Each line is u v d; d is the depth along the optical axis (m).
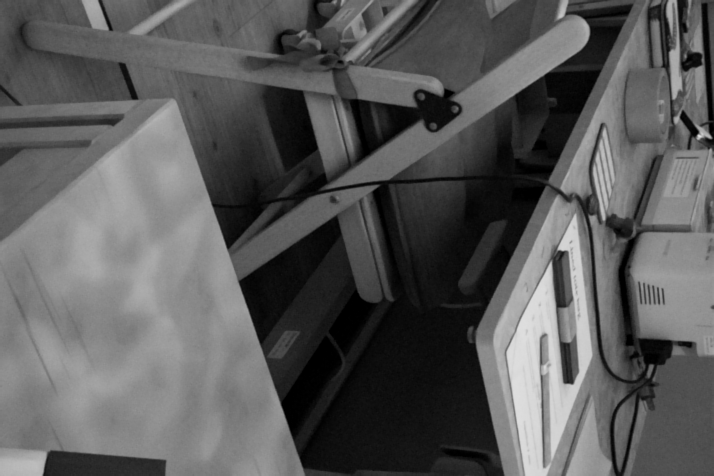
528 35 1.198
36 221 0.363
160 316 0.428
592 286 1.330
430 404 1.971
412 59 1.314
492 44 1.270
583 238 1.281
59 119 0.447
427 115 1.235
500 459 1.169
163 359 0.431
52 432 0.372
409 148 1.273
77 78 1.534
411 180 1.229
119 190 0.403
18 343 0.356
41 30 1.407
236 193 1.929
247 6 1.947
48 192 0.377
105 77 1.590
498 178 1.180
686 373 1.879
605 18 2.223
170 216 0.433
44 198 0.373
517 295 1.042
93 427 0.392
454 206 1.393
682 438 1.746
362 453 1.898
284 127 2.082
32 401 0.363
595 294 1.326
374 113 1.294
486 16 1.495
